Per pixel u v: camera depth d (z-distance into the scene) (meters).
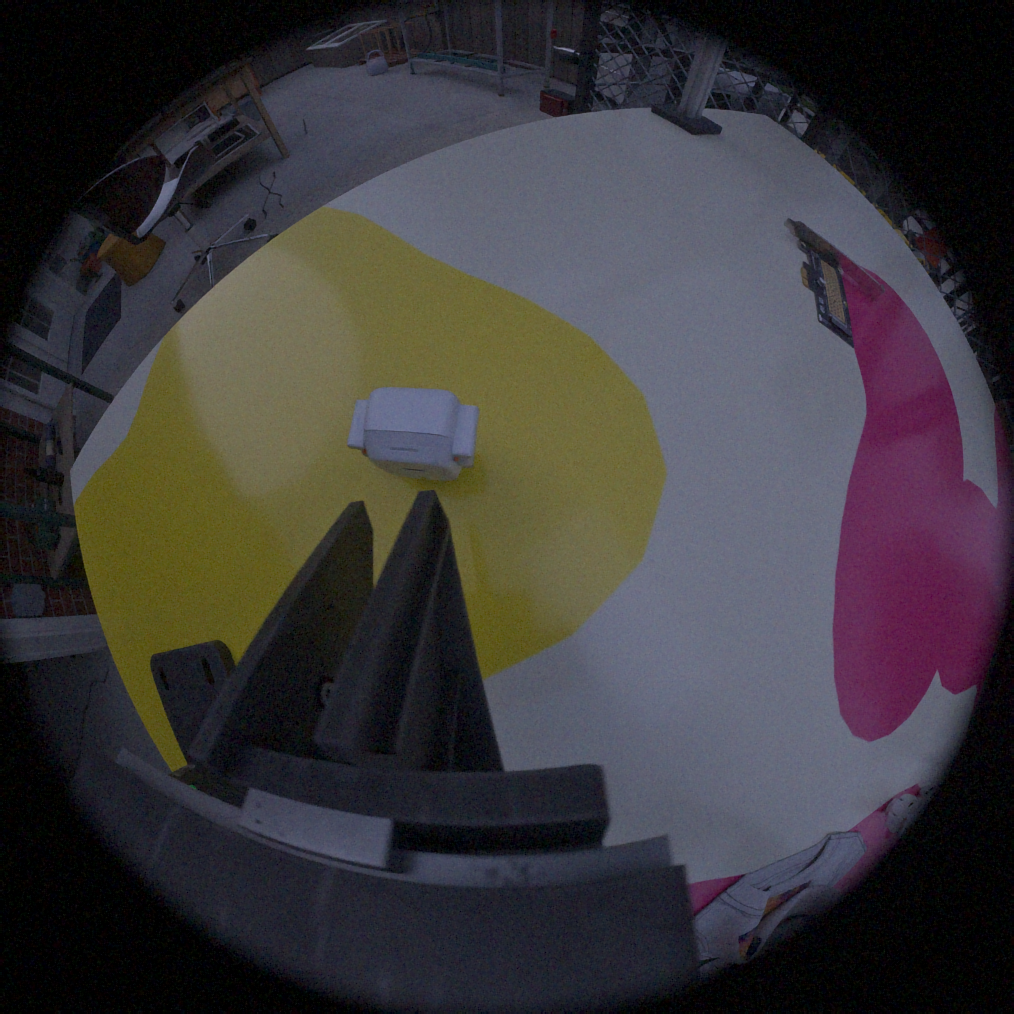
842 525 0.153
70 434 0.788
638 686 0.148
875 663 0.140
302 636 0.064
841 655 0.143
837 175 0.209
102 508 0.170
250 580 0.160
